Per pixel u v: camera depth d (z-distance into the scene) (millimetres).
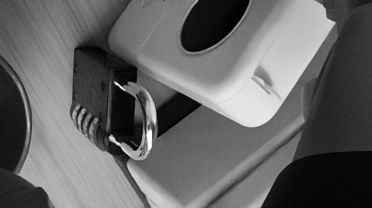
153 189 324
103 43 361
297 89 337
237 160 308
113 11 359
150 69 308
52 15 341
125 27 343
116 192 394
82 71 342
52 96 355
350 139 82
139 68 343
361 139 81
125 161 358
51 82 352
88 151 376
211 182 303
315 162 78
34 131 355
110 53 344
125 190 397
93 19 354
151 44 311
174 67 284
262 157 307
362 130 82
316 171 76
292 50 259
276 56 255
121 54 338
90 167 380
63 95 358
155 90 387
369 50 95
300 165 79
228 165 308
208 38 278
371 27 100
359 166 74
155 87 387
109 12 358
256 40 252
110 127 314
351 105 87
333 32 370
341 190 70
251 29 257
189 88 274
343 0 138
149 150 290
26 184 142
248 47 253
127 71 311
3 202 133
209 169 312
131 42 328
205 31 282
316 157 79
